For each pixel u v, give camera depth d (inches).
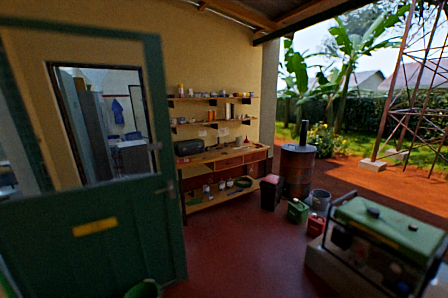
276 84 129.12
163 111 46.71
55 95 74.08
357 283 54.36
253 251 77.92
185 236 86.92
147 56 41.83
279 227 91.73
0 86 59.20
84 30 35.85
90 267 49.80
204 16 92.35
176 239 59.42
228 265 71.70
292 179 107.82
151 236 55.67
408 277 44.84
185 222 93.01
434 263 40.43
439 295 50.60
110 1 72.63
